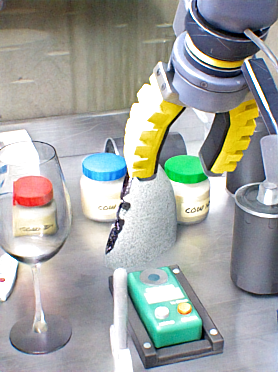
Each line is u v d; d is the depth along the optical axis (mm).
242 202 825
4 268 885
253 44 376
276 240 813
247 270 841
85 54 1140
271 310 838
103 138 1202
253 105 436
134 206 881
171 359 751
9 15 1075
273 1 353
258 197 828
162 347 770
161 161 1072
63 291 867
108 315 827
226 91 396
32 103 1152
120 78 1178
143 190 881
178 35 431
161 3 1138
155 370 747
